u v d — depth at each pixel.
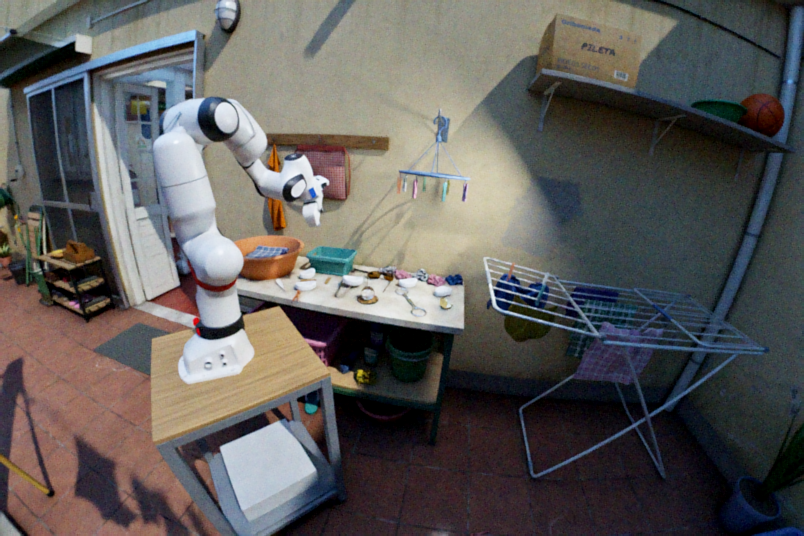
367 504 1.021
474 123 1.262
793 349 0.895
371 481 1.128
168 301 2.202
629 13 0.985
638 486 1.114
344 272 1.379
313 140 1.350
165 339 0.731
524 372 1.696
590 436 1.445
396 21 1.130
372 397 1.285
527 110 1.213
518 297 1.031
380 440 1.353
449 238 1.463
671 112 0.973
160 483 0.857
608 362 1.012
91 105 1.391
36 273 1.592
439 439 1.401
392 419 1.440
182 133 0.482
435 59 1.178
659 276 1.394
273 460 0.924
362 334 1.728
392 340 1.437
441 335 1.665
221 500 0.799
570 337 1.263
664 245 1.335
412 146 1.328
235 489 0.777
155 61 1.307
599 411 1.637
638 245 1.355
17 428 0.738
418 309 1.163
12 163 1.679
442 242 1.474
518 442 1.409
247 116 0.637
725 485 1.028
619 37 0.857
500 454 1.332
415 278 1.381
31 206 1.758
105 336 1.573
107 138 1.543
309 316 1.619
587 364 1.037
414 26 1.132
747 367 1.139
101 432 0.949
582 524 0.963
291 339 0.863
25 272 1.833
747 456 0.983
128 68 1.329
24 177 1.713
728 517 0.814
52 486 0.626
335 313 1.105
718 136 1.060
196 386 0.601
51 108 1.369
